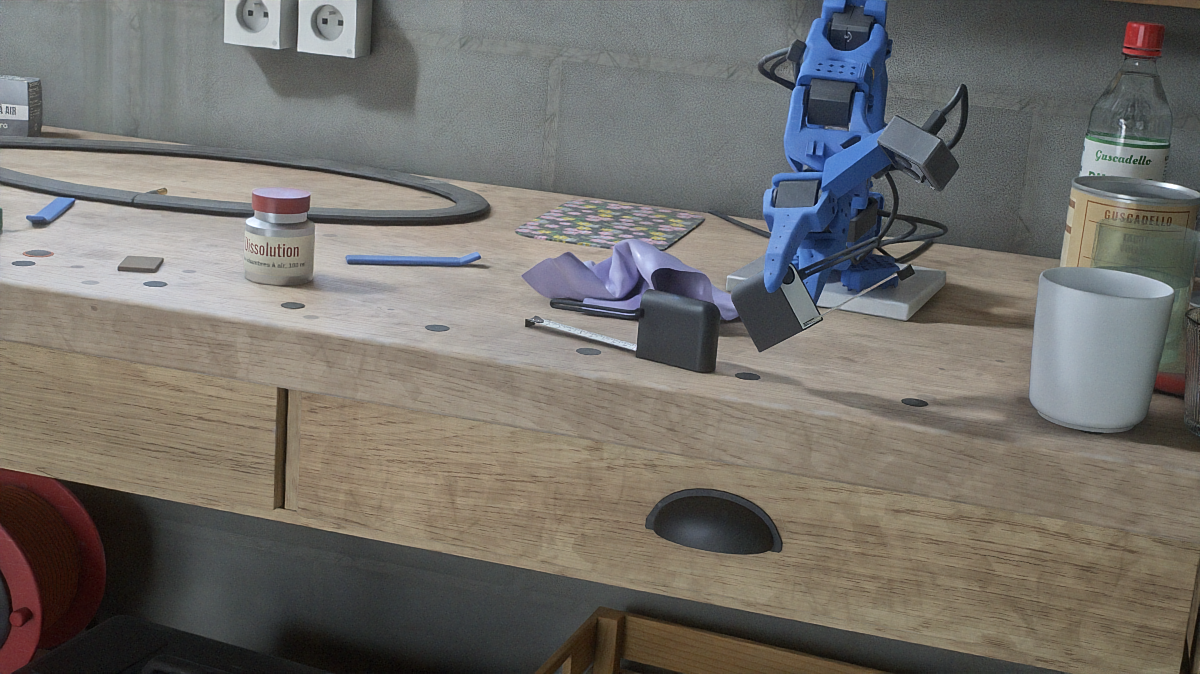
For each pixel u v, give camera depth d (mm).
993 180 1741
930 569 1231
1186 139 1679
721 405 1188
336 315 1310
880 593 1246
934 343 1368
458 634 2043
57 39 2012
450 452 1319
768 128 1795
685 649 1876
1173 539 1176
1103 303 1135
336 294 1372
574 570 1328
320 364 1271
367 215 1636
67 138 1905
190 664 1720
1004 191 1741
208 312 1291
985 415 1188
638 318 1247
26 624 1916
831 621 1277
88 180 1739
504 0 1845
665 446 1207
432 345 1250
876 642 1893
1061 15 1686
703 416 1194
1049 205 1731
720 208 1830
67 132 2003
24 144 1874
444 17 1869
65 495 2018
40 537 1977
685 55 1802
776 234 1166
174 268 1413
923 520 1224
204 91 1973
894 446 1159
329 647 2099
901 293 1466
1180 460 1123
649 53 1813
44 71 2027
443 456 1322
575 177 1868
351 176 1873
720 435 1193
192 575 2133
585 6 1821
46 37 2016
